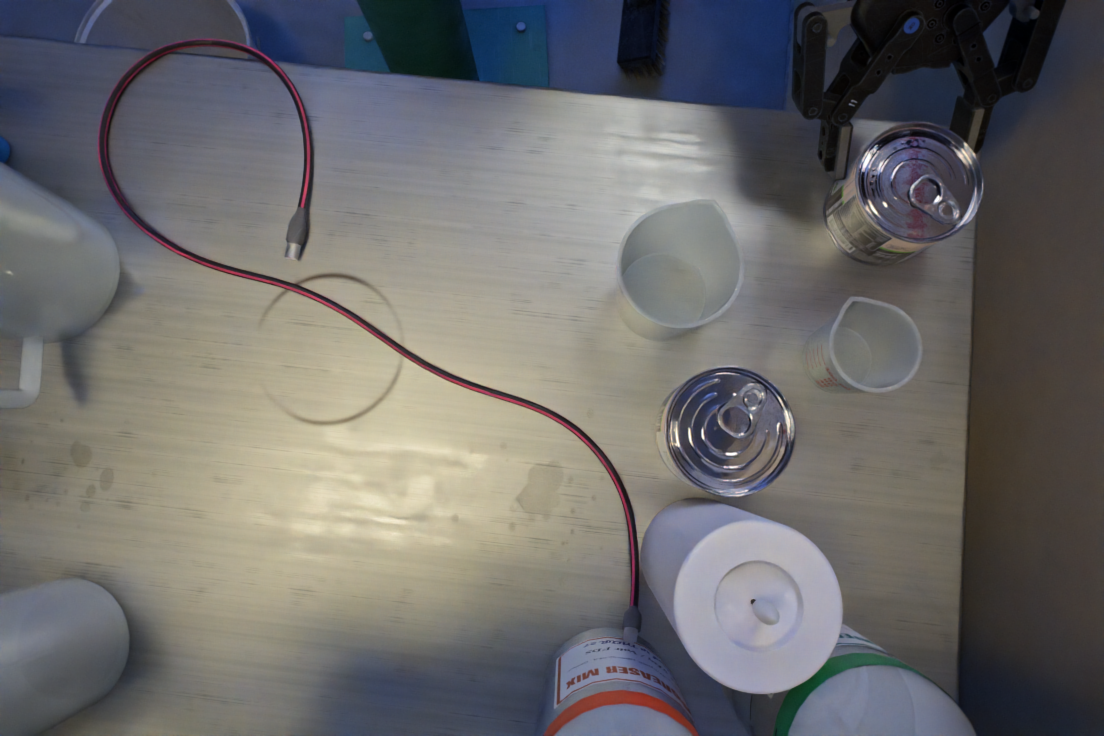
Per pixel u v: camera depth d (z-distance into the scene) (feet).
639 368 1.616
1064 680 1.430
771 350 1.614
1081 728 1.372
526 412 1.609
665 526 1.395
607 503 1.580
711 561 1.082
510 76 4.802
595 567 1.563
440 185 1.680
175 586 1.578
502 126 1.695
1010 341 1.730
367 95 1.712
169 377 1.637
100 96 1.727
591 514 1.578
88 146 1.711
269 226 1.676
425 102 1.707
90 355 1.647
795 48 1.395
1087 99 1.549
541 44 4.826
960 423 1.585
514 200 1.671
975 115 1.426
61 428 1.627
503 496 1.587
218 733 1.537
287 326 1.646
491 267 1.652
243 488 1.601
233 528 1.591
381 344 1.635
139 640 1.565
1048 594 1.503
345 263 1.661
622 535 1.570
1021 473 1.634
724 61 4.825
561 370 1.619
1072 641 1.420
